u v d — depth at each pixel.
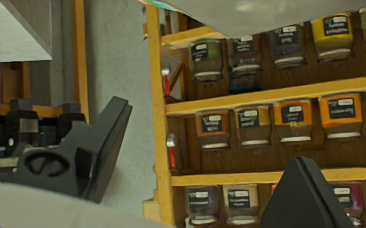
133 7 1.782
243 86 1.359
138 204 1.680
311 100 1.229
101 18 1.863
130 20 1.784
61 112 1.406
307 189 0.104
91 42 1.879
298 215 0.104
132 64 1.757
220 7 0.322
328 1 0.327
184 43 1.323
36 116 1.183
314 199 0.098
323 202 0.097
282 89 1.116
